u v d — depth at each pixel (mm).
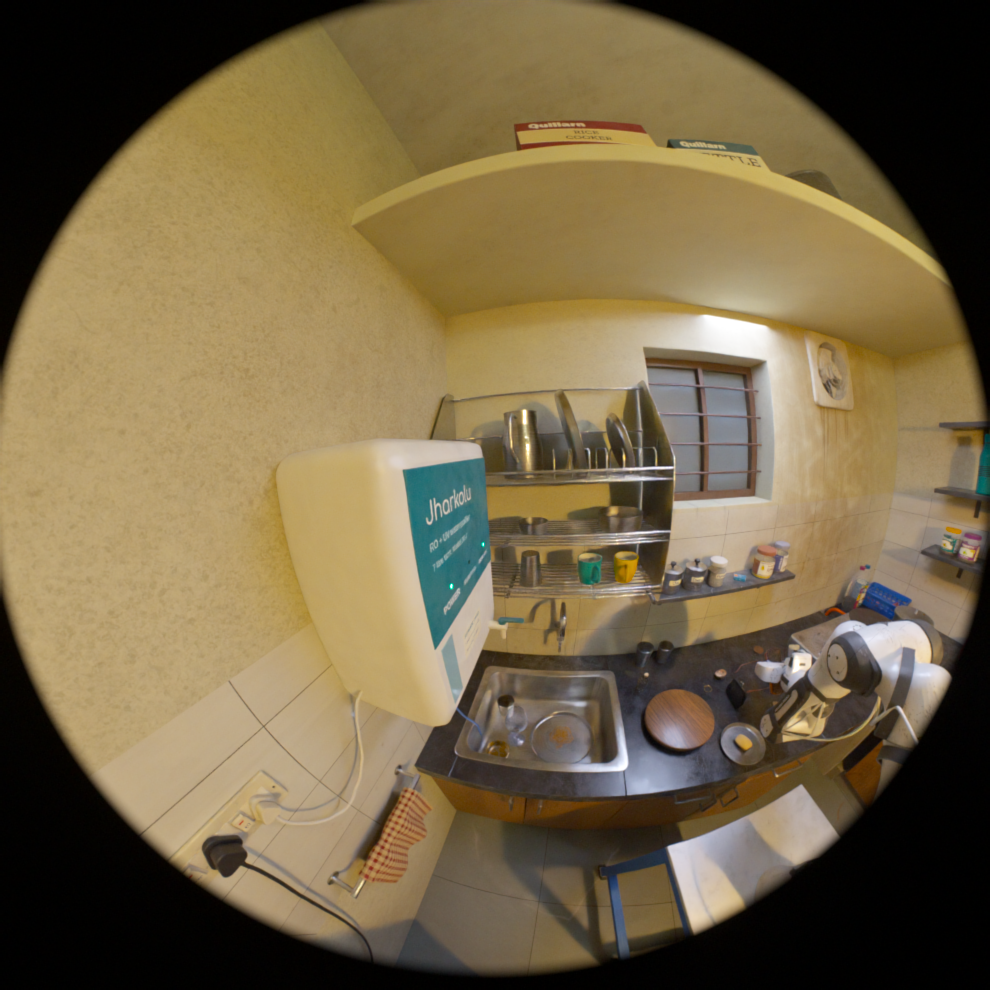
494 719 742
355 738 295
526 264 539
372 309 447
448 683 295
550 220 364
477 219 365
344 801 192
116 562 65
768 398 586
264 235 164
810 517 550
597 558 705
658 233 337
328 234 271
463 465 407
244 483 223
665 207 255
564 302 731
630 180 216
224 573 182
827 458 492
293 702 215
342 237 305
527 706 801
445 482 337
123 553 73
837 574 490
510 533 736
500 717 753
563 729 655
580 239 418
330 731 252
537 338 777
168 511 125
